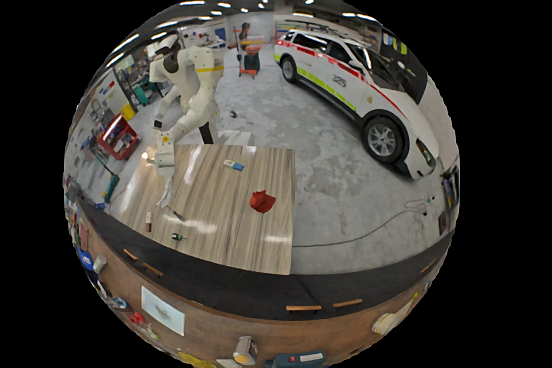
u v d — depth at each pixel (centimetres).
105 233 51.4
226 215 63.3
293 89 259.4
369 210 128.4
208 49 37.7
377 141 147.0
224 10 386.8
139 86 236.6
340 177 151.0
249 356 13.4
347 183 146.6
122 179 170.5
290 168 74.0
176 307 26.9
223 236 58.5
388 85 111.3
